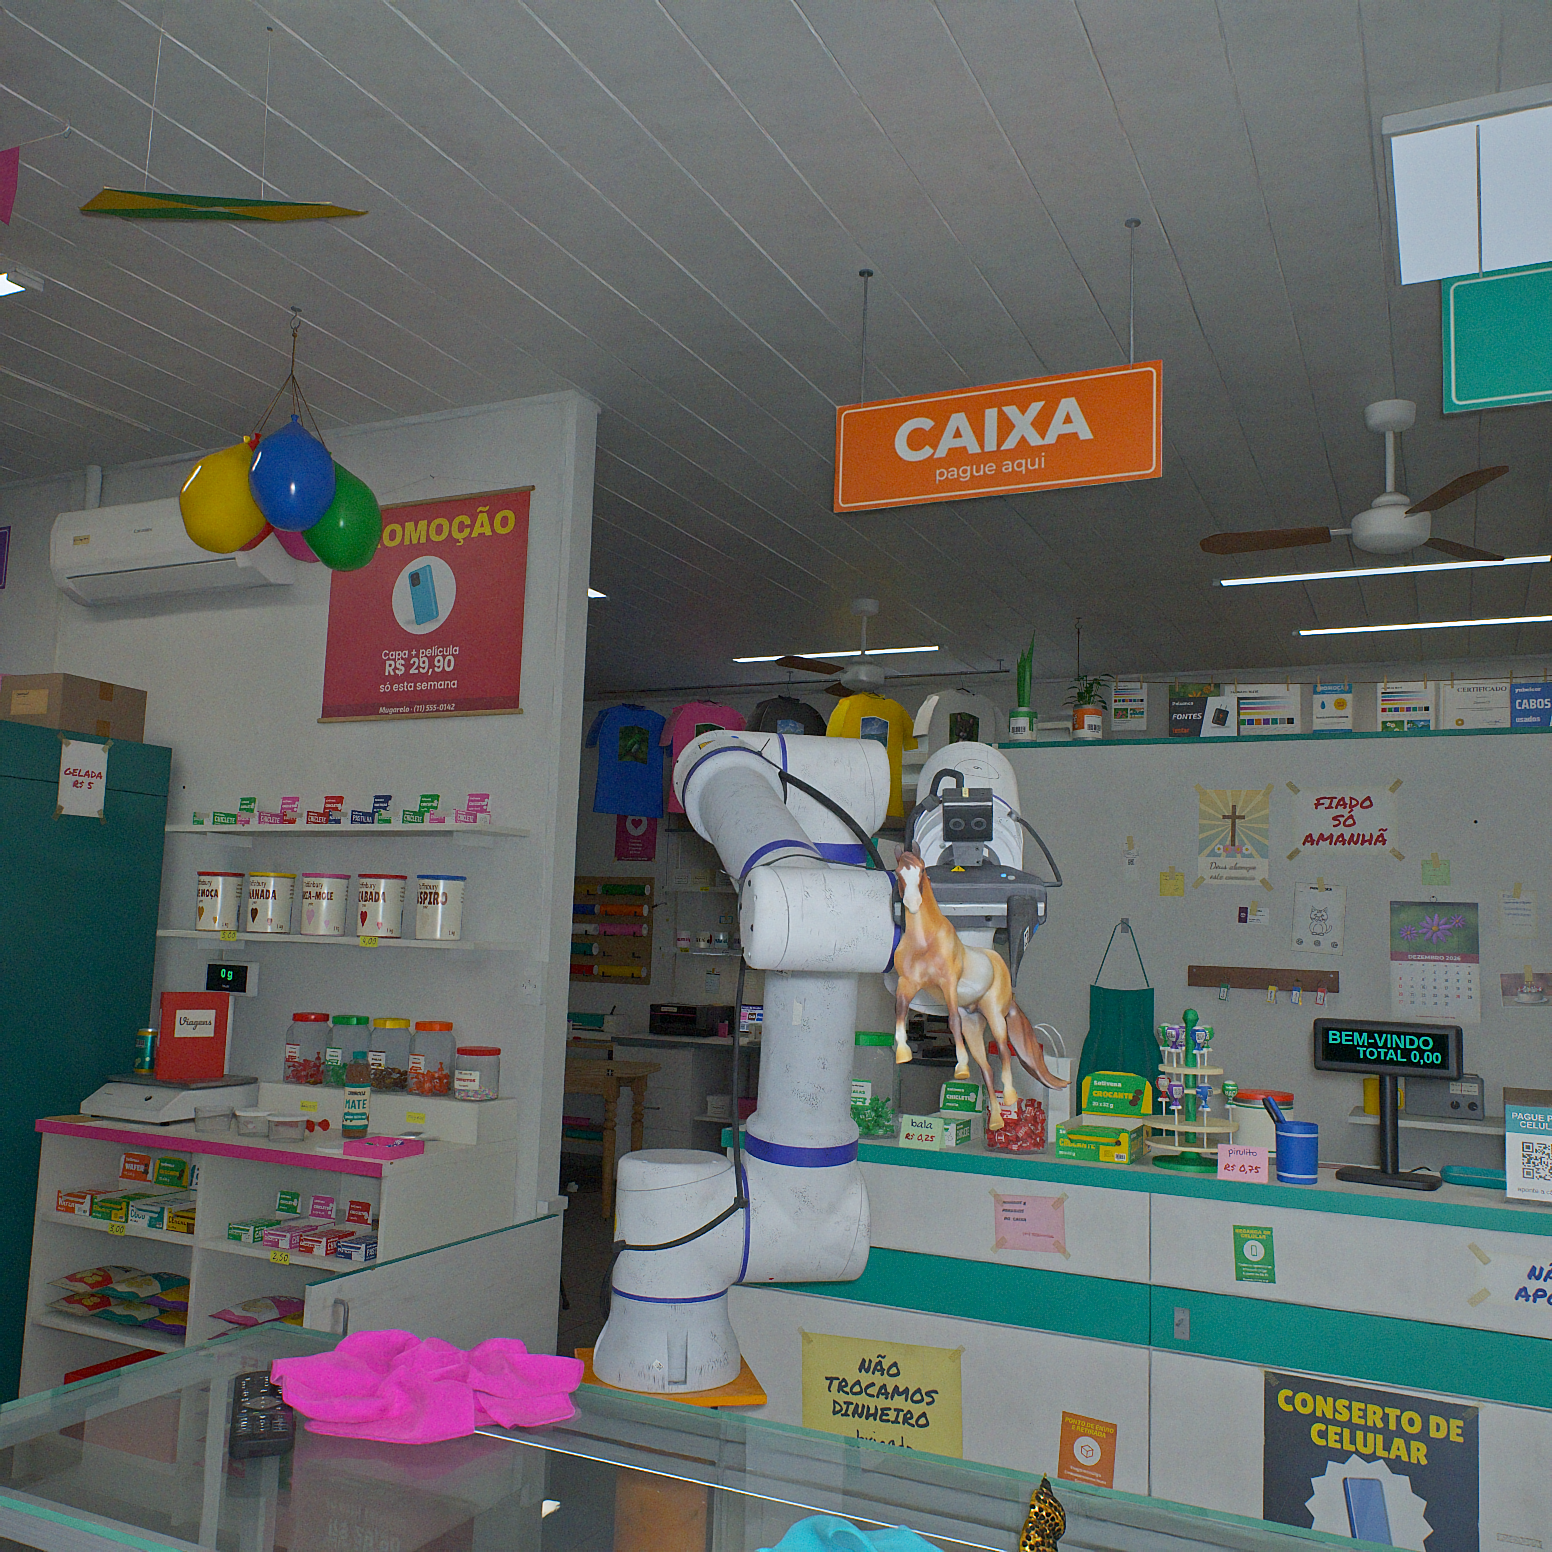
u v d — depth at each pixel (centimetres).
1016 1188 236.9
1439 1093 393.0
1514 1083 398.2
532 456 386.1
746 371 364.3
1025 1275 234.7
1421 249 282.8
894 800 751.8
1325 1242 215.5
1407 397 366.7
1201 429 394.0
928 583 573.4
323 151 267.3
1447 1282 207.9
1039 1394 231.5
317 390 387.5
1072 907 458.2
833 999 188.7
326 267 314.5
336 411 402.9
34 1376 362.6
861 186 273.0
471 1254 327.7
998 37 226.9
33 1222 382.4
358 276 318.3
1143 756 453.8
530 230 294.7
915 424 298.2
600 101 248.1
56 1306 361.7
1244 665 715.0
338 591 409.8
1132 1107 252.4
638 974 851.2
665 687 836.2
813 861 138.8
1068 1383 229.7
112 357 369.5
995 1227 237.6
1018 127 251.6
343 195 283.2
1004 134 254.4
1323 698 578.4
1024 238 291.0
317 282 322.0
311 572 417.0
